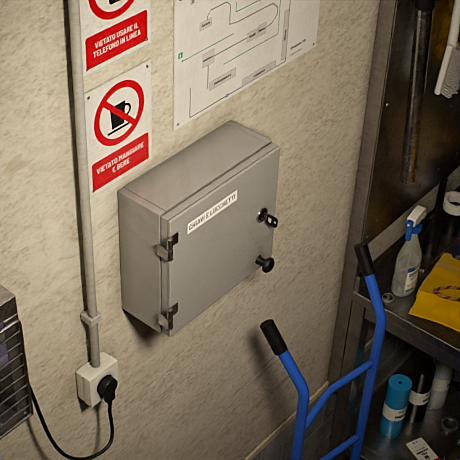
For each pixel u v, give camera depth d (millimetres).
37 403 1760
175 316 1836
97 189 1692
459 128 2748
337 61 2146
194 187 1753
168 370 2163
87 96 1568
